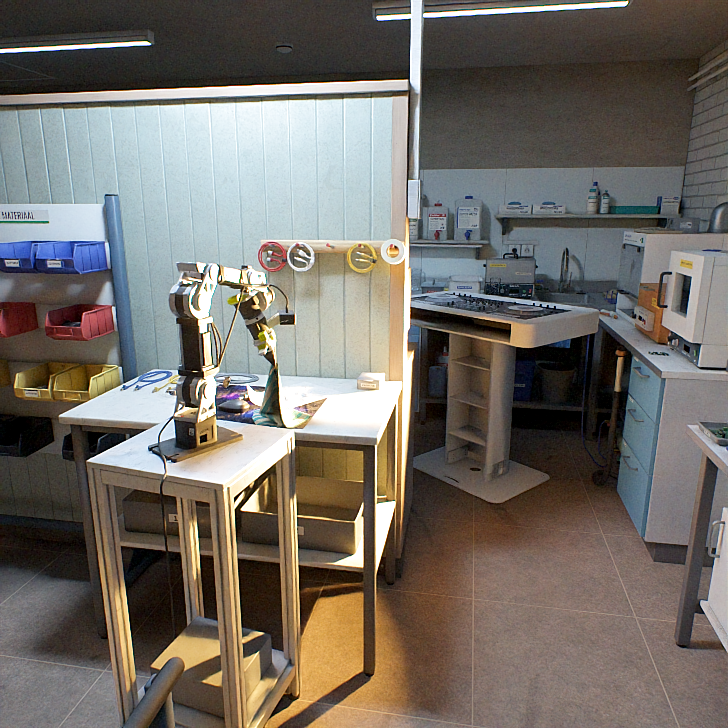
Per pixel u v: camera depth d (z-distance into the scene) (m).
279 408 1.774
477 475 3.366
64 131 2.231
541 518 2.916
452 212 4.395
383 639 2.089
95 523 1.470
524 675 1.926
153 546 1.994
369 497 1.759
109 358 2.329
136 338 2.393
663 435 2.404
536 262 4.375
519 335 2.683
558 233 4.298
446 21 3.140
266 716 1.625
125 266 2.234
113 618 1.531
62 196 2.298
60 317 2.180
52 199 2.308
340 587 2.379
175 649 1.693
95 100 2.166
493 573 2.471
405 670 1.947
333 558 1.915
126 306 2.253
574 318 2.859
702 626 2.155
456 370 3.394
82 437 1.900
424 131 4.294
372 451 1.721
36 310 2.318
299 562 1.905
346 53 3.771
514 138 4.197
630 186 4.136
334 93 2.014
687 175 4.015
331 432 1.710
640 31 3.312
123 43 3.331
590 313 2.949
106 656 2.008
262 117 2.088
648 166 4.087
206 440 1.519
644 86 3.973
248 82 4.433
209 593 2.341
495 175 4.278
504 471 3.376
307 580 2.425
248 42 3.528
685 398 2.352
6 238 2.281
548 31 3.313
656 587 2.379
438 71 4.179
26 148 2.276
